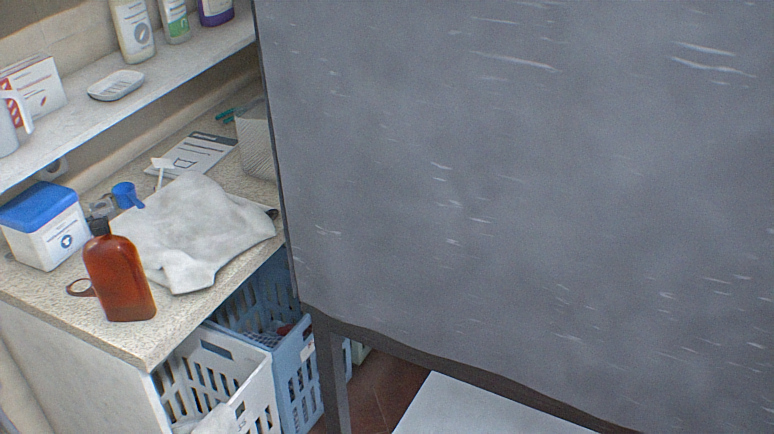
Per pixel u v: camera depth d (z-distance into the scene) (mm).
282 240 1455
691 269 806
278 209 1497
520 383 1092
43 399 1593
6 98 1223
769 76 643
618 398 984
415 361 1207
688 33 654
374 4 808
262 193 1547
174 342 1229
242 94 1943
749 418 898
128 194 1487
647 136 737
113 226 1361
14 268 1369
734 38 637
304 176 1040
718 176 724
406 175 938
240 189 1563
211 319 2178
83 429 1571
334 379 1371
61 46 1410
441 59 809
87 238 1419
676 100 698
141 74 1387
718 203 743
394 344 1191
